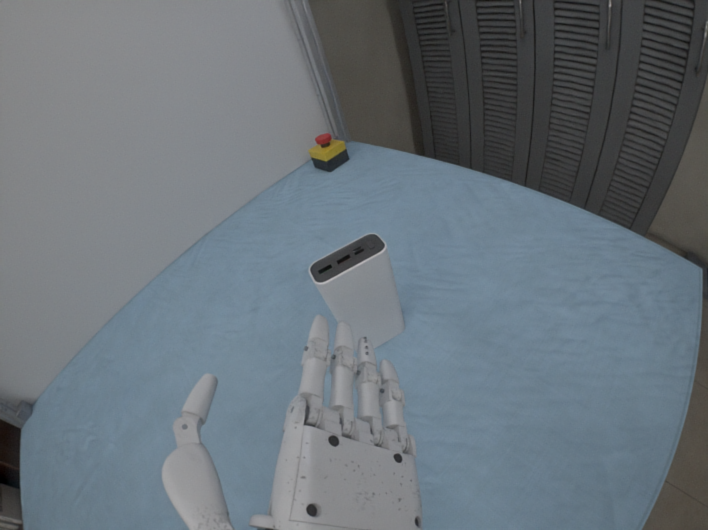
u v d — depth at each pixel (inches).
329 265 9.54
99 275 18.84
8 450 15.08
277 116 24.58
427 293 14.48
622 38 17.40
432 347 12.42
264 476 9.99
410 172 22.62
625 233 12.76
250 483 9.83
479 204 17.93
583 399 8.52
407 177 22.21
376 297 10.62
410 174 22.41
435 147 55.86
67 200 14.82
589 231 13.79
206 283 19.99
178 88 17.45
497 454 8.47
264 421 11.87
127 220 19.16
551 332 10.97
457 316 13.10
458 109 44.79
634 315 9.69
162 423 12.67
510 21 27.10
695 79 12.78
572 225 14.50
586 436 7.52
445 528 7.12
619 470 6.01
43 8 7.01
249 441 11.28
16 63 7.64
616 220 33.52
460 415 10.00
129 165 17.54
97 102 13.60
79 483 10.03
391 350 12.89
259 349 14.80
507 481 7.64
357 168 25.30
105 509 8.89
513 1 24.49
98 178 16.10
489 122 42.21
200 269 21.45
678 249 36.15
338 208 21.69
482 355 11.43
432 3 32.52
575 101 28.25
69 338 18.01
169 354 16.13
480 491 7.72
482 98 39.68
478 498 7.56
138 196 19.10
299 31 20.86
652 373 7.68
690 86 13.82
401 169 23.28
